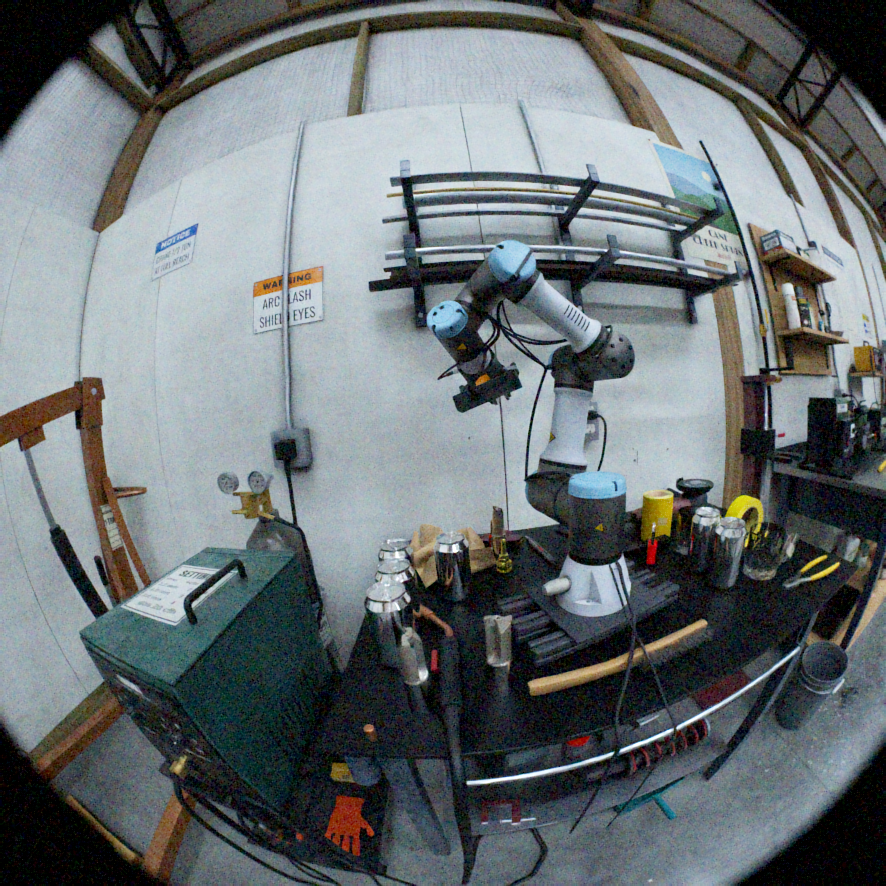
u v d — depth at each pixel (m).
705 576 0.482
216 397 0.904
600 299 0.898
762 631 0.281
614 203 0.742
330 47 0.860
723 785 0.323
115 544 0.705
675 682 0.273
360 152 0.839
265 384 0.904
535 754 0.532
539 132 0.838
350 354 0.902
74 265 0.702
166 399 0.900
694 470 0.949
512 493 0.943
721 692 0.735
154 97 0.694
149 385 0.893
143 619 0.300
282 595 0.519
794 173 0.921
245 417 0.912
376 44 0.872
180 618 0.331
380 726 0.287
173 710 0.202
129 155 0.766
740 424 0.941
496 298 0.476
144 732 0.214
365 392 0.912
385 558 0.549
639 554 0.630
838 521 0.578
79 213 0.651
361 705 0.321
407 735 0.274
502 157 0.850
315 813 0.435
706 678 0.256
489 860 0.343
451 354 0.553
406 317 0.896
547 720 0.277
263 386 0.905
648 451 0.940
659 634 0.376
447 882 0.262
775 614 0.297
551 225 0.876
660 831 0.275
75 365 0.841
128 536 0.737
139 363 0.884
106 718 0.414
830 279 0.733
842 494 0.572
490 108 0.825
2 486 0.372
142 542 0.945
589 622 0.408
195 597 0.346
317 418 0.916
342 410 0.915
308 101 0.912
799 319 0.775
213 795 0.213
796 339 0.891
